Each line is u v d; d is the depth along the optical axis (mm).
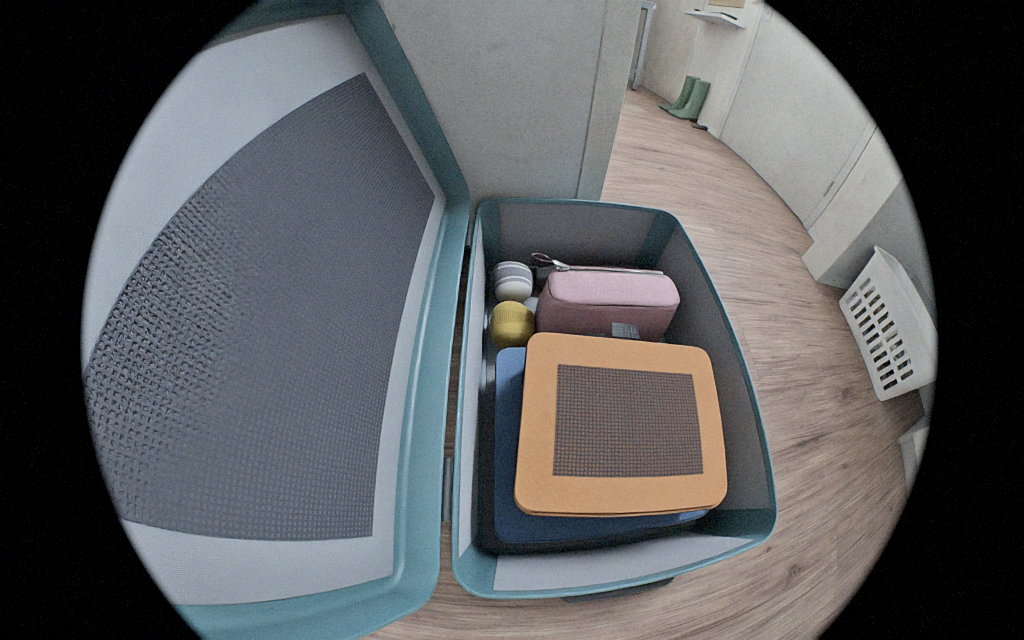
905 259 404
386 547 189
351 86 192
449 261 367
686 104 1336
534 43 267
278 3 67
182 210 73
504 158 451
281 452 128
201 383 88
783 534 313
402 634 274
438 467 239
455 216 420
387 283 259
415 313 307
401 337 275
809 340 525
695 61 1171
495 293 520
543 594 189
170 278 72
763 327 544
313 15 115
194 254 85
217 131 81
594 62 286
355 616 116
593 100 340
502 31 250
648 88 1922
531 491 246
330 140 179
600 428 274
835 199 607
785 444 402
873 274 418
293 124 138
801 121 627
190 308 84
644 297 398
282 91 119
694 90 1213
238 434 103
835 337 531
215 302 98
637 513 235
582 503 239
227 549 74
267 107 111
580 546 343
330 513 150
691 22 976
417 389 285
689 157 1015
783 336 531
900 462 297
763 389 465
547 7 213
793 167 789
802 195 789
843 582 203
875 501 276
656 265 534
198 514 67
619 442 267
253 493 102
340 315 195
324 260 182
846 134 420
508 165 464
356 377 205
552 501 241
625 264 583
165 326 70
